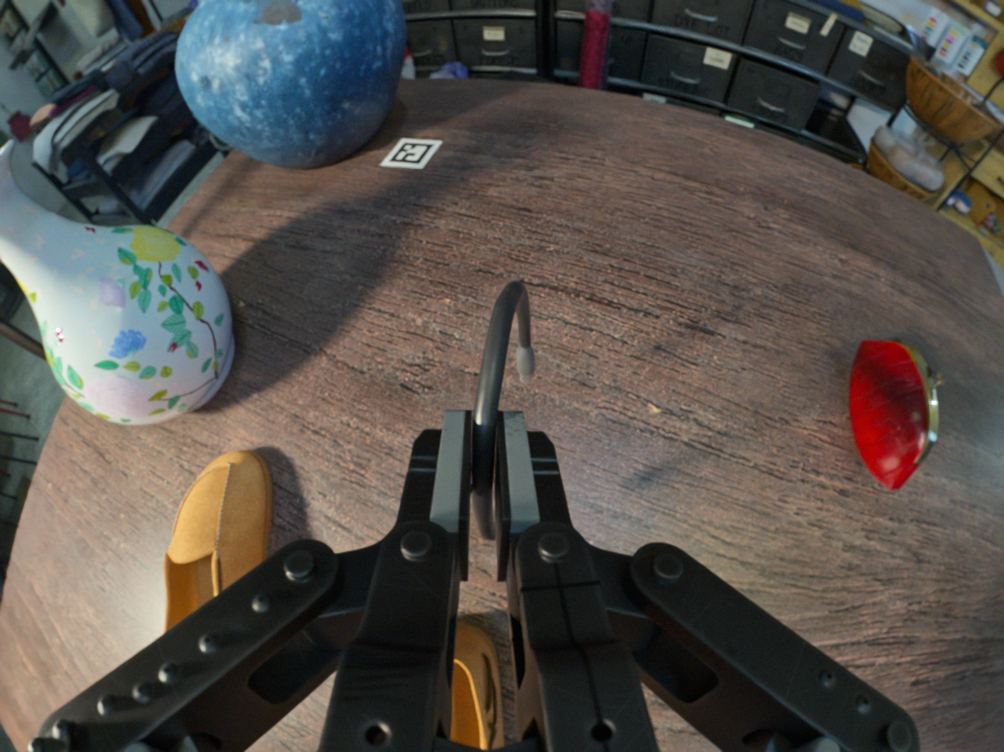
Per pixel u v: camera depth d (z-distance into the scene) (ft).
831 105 3.873
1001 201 2.921
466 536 0.222
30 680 0.598
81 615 0.756
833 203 1.259
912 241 1.161
